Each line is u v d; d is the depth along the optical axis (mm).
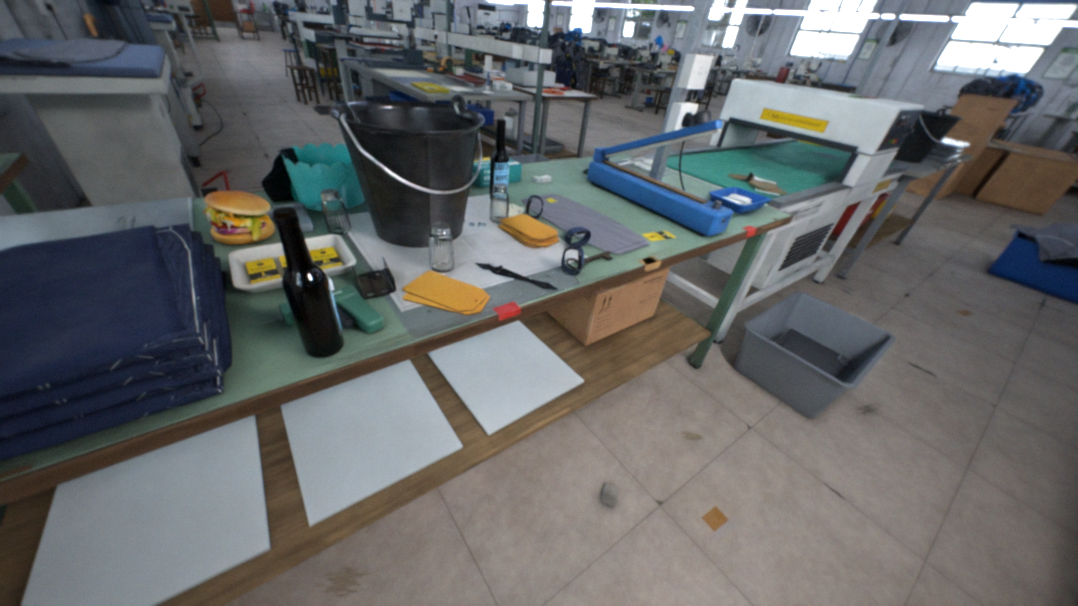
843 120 1623
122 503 863
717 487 1278
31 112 2257
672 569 1065
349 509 906
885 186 2080
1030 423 1661
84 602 720
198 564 785
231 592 759
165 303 486
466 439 1087
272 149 3705
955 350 2053
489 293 761
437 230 750
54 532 806
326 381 562
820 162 2062
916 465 1426
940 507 1296
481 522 1117
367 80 4621
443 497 1165
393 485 962
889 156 1729
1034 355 2086
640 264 921
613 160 1685
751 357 1665
